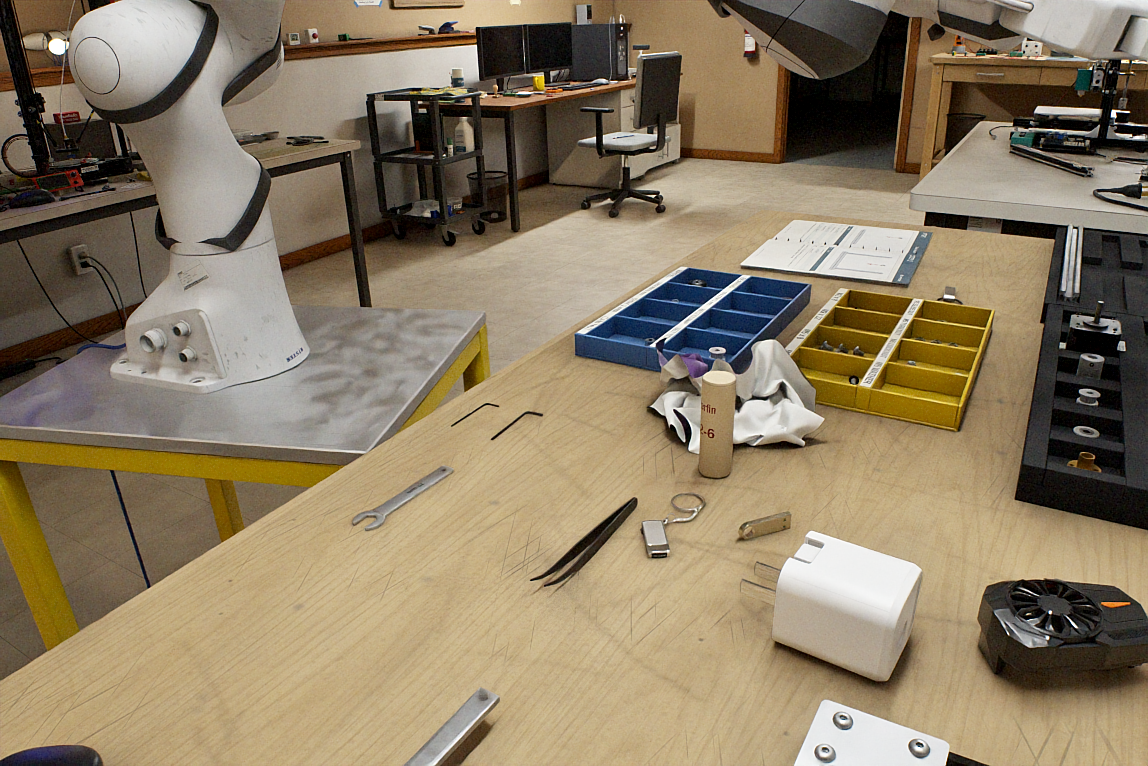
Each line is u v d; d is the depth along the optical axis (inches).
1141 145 74.06
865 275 40.54
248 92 33.27
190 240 32.42
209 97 29.88
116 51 26.78
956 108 233.48
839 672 16.79
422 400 33.99
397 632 18.39
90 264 133.80
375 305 147.71
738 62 261.37
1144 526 20.73
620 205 216.22
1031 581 17.02
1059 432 23.32
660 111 196.61
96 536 82.87
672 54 194.89
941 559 20.07
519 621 18.62
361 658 17.65
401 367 35.46
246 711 16.31
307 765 15.06
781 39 22.94
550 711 16.14
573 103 231.42
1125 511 20.85
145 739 15.65
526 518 22.43
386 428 30.29
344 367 35.68
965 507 22.10
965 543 20.62
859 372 29.63
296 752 15.34
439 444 26.47
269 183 34.02
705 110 273.20
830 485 23.41
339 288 157.94
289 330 35.85
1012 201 56.01
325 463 29.21
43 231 94.61
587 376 30.99
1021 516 21.59
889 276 40.29
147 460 30.83
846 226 50.11
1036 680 16.27
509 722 15.92
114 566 78.08
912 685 16.35
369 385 33.84
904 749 13.79
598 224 197.71
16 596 74.00
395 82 188.15
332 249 181.25
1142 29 19.00
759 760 14.86
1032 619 15.87
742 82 263.18
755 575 19.83
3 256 122.84
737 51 260.18
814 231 49.19
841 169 255.25
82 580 76.12
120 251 139.40
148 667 17.49
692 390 28.33
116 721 16.08
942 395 28.21
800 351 30.53
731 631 18.06
